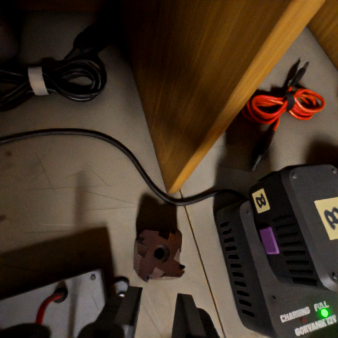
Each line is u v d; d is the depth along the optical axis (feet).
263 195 0.679
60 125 0.967
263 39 0.292
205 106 0.476
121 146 0.972
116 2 1.230
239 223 0.747
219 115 0.433
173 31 0.563
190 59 0.502
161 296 0.790
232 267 0.811
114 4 1.291
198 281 0.836
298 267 0.571
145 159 0.991
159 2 0.618
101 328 0.194
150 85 0.871
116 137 1.003
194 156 0.604
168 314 0.773
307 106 1.361
